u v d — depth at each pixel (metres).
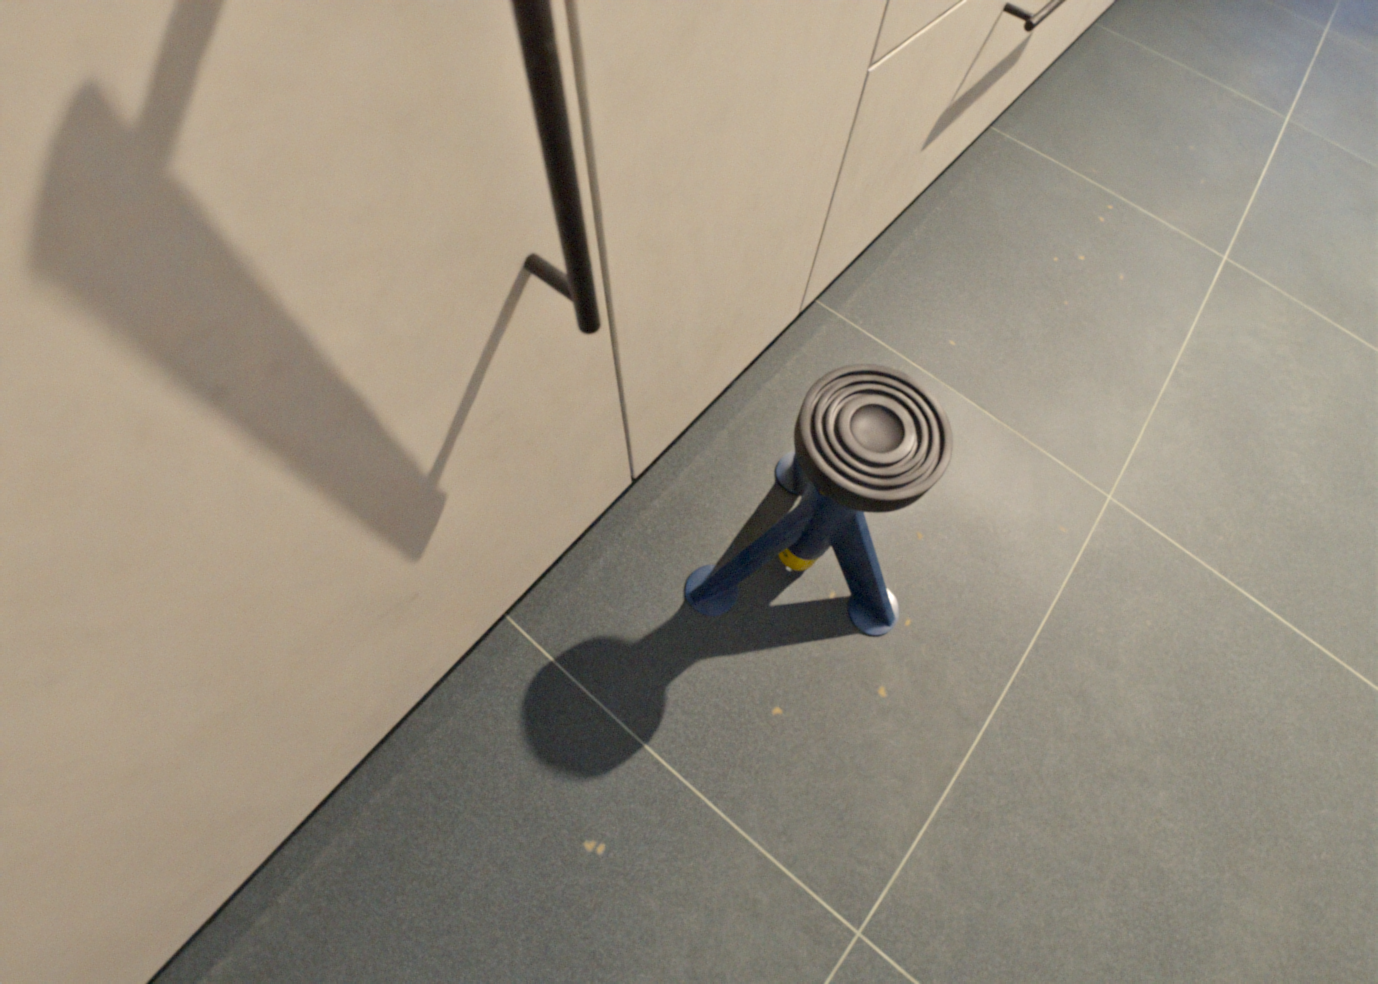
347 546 0.305
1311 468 0.770
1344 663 0.653
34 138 0.119
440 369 0.281
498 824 0.562
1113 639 0.659
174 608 0.234
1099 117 1.099
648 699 0.618
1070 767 0.599
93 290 0.147
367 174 0.191
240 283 0.179
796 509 0.530
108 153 0.132
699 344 0.524
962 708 0.623
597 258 0.326
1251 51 1.268
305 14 0.147
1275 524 0.730
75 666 0.209
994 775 0.595
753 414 0.769
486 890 0.537
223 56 0.138
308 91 0.160
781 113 0.381
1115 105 1.122
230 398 0.200
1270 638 0.664
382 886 0.533
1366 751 0.610
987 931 0.534
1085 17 0.987
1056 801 0.585
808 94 0.393
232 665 0.285
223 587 0.250
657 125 0.293
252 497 0.235
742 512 0.711
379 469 0.290
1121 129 1.086
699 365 0.557
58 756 0.226
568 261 0.246
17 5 0.104
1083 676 0.641
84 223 0.136
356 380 0.243
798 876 0.552
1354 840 0.570
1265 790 0.591
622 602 0.661
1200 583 0.692
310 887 0.529
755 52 0.316
